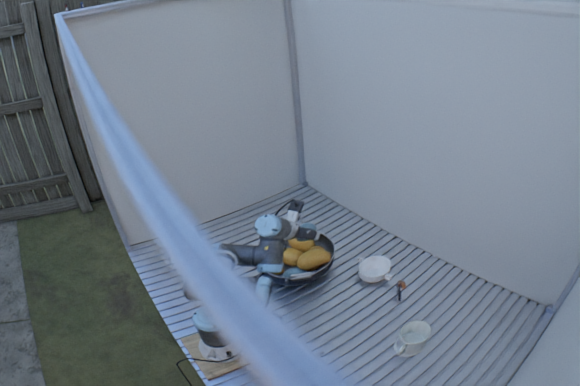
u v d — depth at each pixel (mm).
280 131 1552
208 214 1419
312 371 69
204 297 110
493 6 468
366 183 1255
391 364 559
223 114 1425
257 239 1279
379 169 1188
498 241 725
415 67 1015
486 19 786
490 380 377
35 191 2485
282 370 71
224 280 121
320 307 859
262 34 1482
